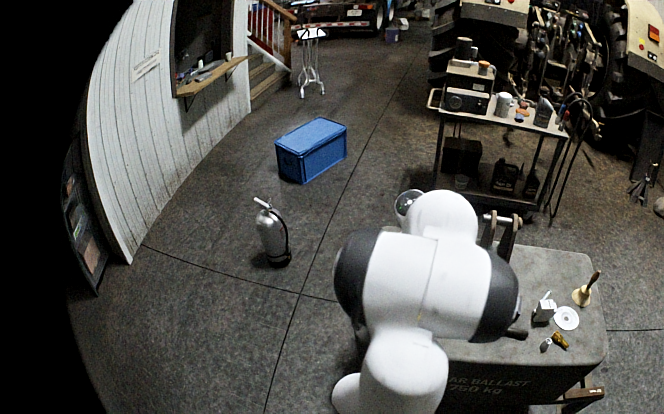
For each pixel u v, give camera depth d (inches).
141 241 79.10
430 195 17.48
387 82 184.73
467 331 14.19
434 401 14.03
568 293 47.28
